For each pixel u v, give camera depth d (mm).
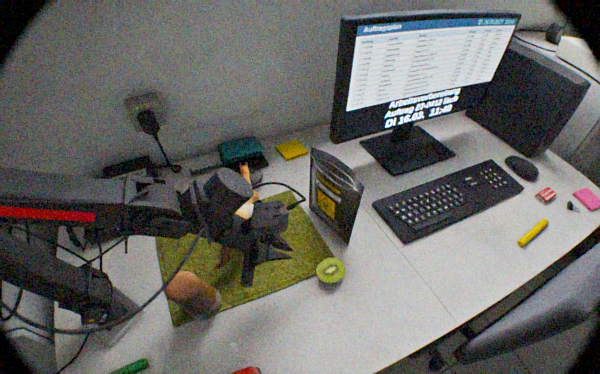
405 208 700
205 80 708
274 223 390
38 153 649
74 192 289
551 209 720
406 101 714
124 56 584
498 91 871
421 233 660
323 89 880
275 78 786
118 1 498
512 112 854
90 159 730
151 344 503
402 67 622
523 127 838
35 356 560
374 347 503
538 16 987
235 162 831
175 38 603
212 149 881
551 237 658
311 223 692
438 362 1029
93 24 509
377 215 712
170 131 775
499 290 570
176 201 367
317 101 907
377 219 704
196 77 693
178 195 405
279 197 750
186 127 787
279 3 634
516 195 756
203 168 814
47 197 266
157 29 572
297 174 815
